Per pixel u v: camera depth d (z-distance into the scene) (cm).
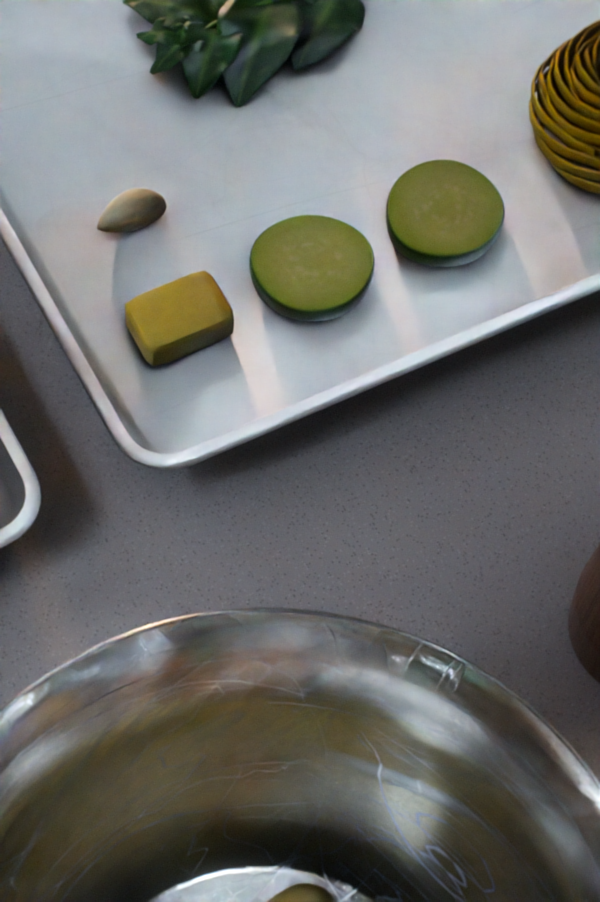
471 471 87.3
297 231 90.8
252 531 85.7
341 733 76.6
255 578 84.8
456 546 85.8
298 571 85.0
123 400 87.8
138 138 93.6
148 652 73.6
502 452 87.8
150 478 86.6
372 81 95.5
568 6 97.8
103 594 84.2
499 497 86.8
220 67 93.7
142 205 90.4
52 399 88.0
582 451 87.9
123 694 74.3
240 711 76.2
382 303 90.3
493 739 73.8
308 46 95.2
